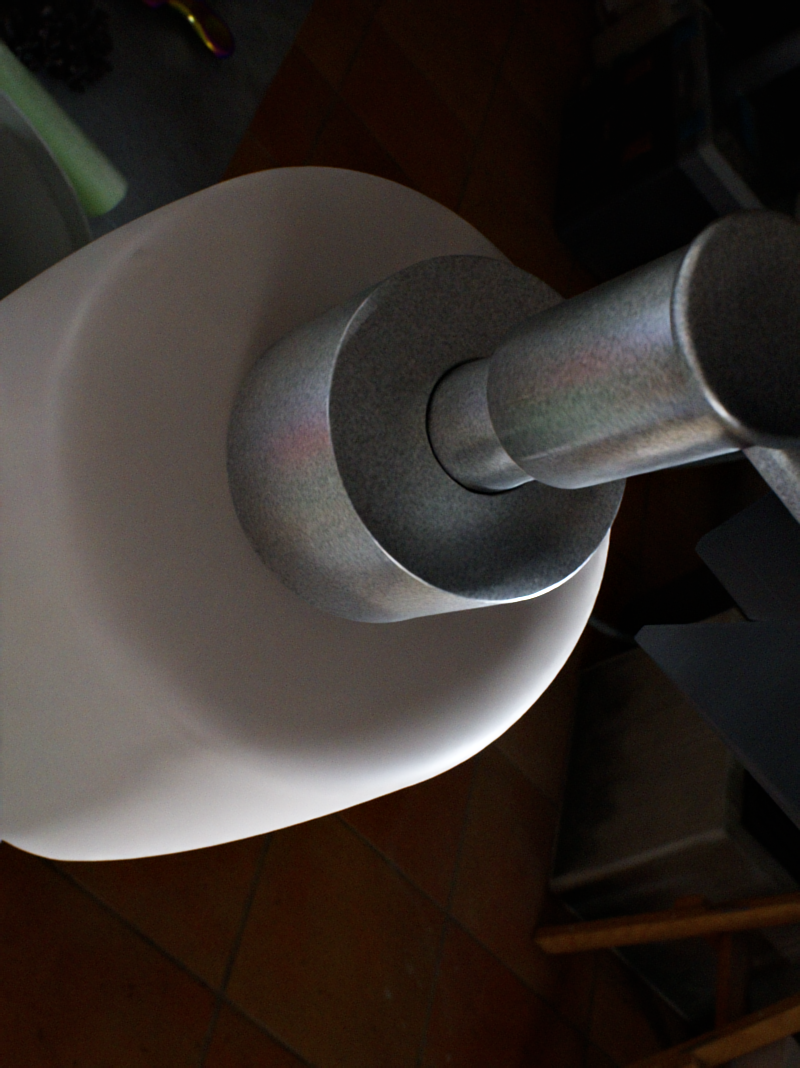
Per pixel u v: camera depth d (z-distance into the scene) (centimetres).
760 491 345.3
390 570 14.3
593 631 279.3
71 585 15.5
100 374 15.6
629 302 11.7
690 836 224.6
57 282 17.2
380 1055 195.6
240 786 16.7
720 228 11.1
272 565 15.9
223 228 16.4
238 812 17.7
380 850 210.8
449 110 315.6
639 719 249.5
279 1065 181.9
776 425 11.2
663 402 11.5
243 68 86.2
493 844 231.3
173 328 16.0
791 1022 192.0
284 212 16.8
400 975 204.2
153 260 16.1
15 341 16.8
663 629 13.9
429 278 14.6
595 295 12.3
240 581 16.0
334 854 203.2
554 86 364.1
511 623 17.4
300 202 16.9
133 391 15.7
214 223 16.4
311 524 14.7
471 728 17.2
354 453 14.1
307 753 16.2
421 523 14.3
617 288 12.0
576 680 267.6
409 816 218.4
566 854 239.1
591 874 233.2
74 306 16.0
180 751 16.3
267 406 15.2
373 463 14.1
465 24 338.1
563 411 12.4
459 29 334.4
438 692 16.9
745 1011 206.7
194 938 179.2
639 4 396.2
